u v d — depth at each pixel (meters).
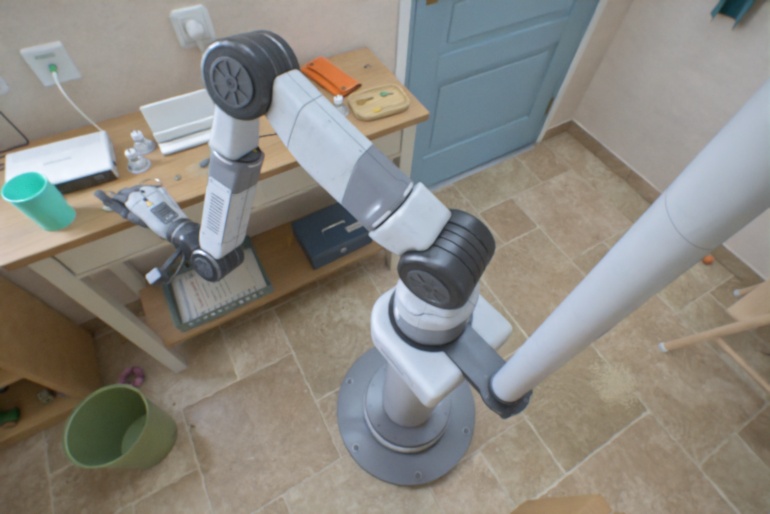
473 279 0.574
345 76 1.088
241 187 0.642
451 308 0.605
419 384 0.715
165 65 0.981
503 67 1.629
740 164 0.234
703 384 1.529
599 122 2.094
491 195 2.002
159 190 0.798
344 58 1.176
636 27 1.751
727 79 1.542
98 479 1.285
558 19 1.581
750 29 1.425
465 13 1.329
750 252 1.717
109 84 0.950
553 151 2.194
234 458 1.332
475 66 1.532
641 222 0.316
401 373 0.761
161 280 0.730
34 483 1.272
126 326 1.132
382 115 1.031
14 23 0.787
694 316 1.683
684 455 1.392
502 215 1.936
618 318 0.388
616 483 1.337
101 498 1.258
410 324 0.700
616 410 1.464
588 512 0.665
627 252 0.331
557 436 1.408
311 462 1.334
